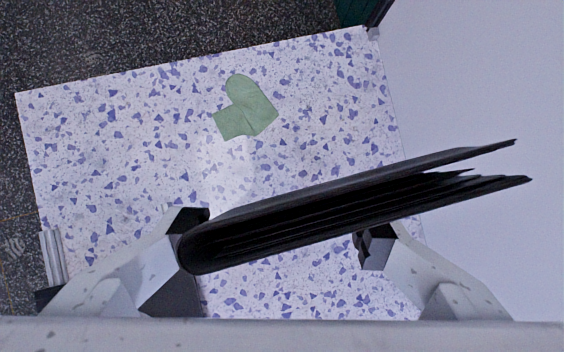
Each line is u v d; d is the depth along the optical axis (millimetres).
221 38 1203
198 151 457
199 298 425
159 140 454
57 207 441
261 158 463
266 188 461
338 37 478
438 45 330
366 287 464
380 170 75
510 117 255
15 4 1160
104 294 55
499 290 321
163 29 1191
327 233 66
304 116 470
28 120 444
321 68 475
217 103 462
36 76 1153
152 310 418
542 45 213
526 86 234
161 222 79
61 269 430
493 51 257
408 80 412
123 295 59
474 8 268
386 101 479
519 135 250
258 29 1214
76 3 1174
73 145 446
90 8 1177
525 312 290
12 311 1111
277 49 472
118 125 452
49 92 447
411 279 74
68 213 442
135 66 1178
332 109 473
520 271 284
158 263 74
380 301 464
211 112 461
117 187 448
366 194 90
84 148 447
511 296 305
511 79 246
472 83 291
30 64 1154
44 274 1124
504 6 237
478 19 266
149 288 73
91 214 444
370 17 453
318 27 1230
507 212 284
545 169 233
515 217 275
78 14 1173
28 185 1134
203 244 75
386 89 480
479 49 273
